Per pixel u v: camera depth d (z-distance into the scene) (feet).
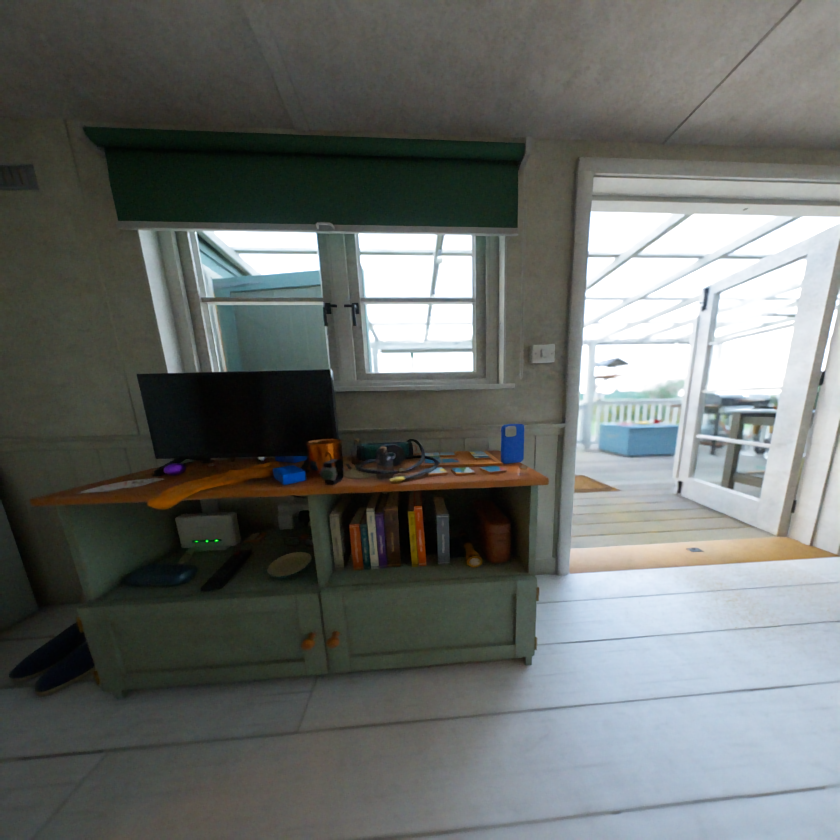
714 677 2.178
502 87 2.229
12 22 1.796
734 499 4.964
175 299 2.907
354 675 2.258
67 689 2.196
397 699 2.067
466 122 2.502
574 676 2.210
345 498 2.521
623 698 2.040
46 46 1.917
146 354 2.785
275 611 2.017
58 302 2.652
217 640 2.029
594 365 11.780
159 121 2.434
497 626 2.170
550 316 2.981
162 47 1.936
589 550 4.029
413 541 2.227
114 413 2.866
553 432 3.175
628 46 1.988
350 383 3.181
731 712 1.934
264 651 2.072
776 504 4.305
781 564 3.613
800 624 2.667
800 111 2.470
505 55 2.024
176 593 2.005
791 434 4.094
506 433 3.140
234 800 1.555
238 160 2.508
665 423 10.497
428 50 1.985
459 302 3.200
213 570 2.278
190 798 1.567
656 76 2.177
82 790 1.610
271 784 1.618
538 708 1.986
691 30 1.908
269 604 1.976
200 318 3.020
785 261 4.129
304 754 1.754
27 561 3.060
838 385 3.678
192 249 2.920
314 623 2.027
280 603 1.980
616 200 3.014
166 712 2.014
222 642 2.035
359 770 1.671
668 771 1.636
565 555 3.446
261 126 2.497
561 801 1.523
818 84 2.258
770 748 1.732
